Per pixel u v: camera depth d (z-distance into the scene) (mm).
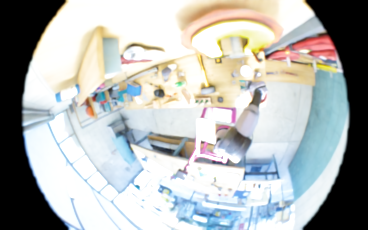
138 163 4289
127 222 1553
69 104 1208
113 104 2091
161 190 4623
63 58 123
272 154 1625
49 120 594
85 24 84
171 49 616
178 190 4295
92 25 108
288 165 1449
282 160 1521
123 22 176
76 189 798
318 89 557
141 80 1279
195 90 1016
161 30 313
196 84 986
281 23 147
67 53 123
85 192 1111
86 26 94
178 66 986
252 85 508
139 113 2961
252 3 115
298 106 1056
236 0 125
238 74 774
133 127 3477
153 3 138
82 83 309
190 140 2471
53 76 138
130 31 246
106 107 1636
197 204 4407
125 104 1659
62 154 1186
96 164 2397
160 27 286
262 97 424
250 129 315
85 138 2181
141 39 345
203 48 345
